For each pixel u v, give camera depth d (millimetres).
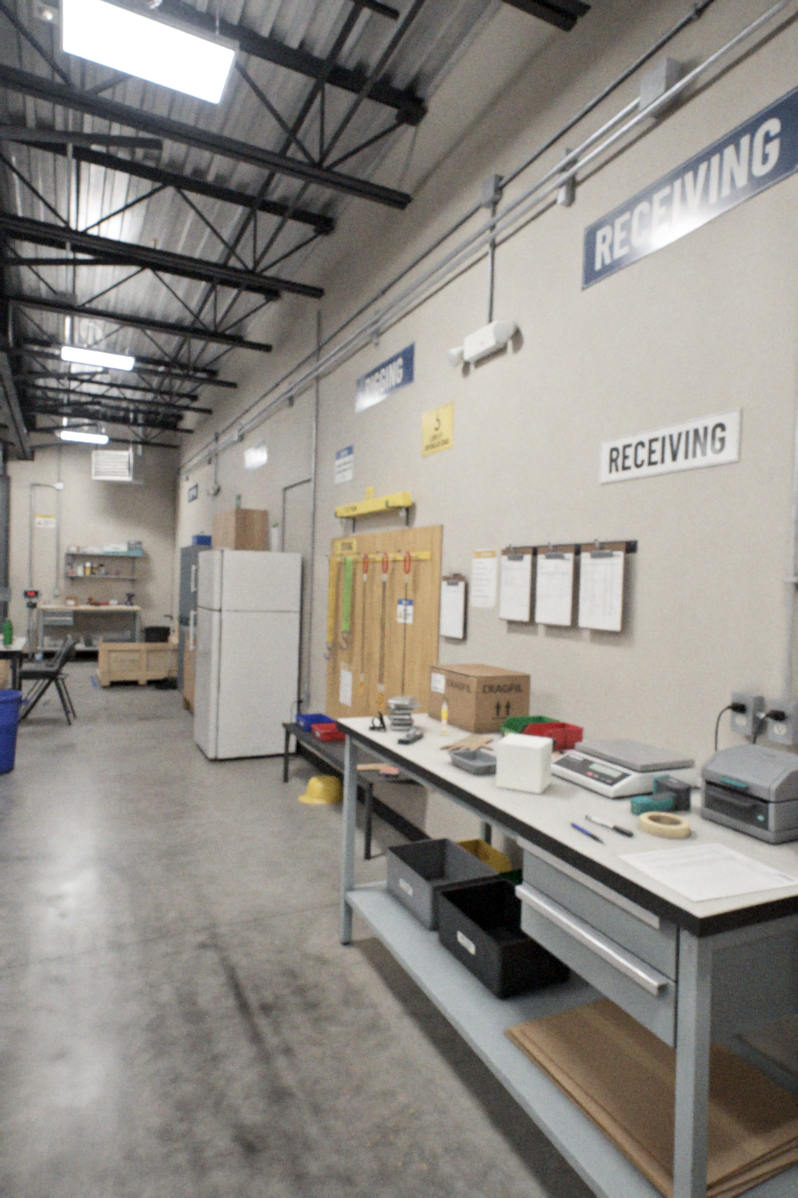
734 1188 1489
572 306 2806
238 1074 2086
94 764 5367
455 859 2885
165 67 2869
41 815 4222
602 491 2624
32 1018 2323
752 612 2049
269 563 5631
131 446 12290
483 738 2525
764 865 1467
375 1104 1984
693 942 1278
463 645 3504
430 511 3849
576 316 2782
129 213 5336
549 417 2921
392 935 2475
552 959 2193
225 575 5481
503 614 3122
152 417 12292
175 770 5262
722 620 2140
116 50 2792
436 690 2895
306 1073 2097
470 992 2150
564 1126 1641
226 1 3421
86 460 11987
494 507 3278
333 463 5256
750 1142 1580
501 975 2112
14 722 5093
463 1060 2175
